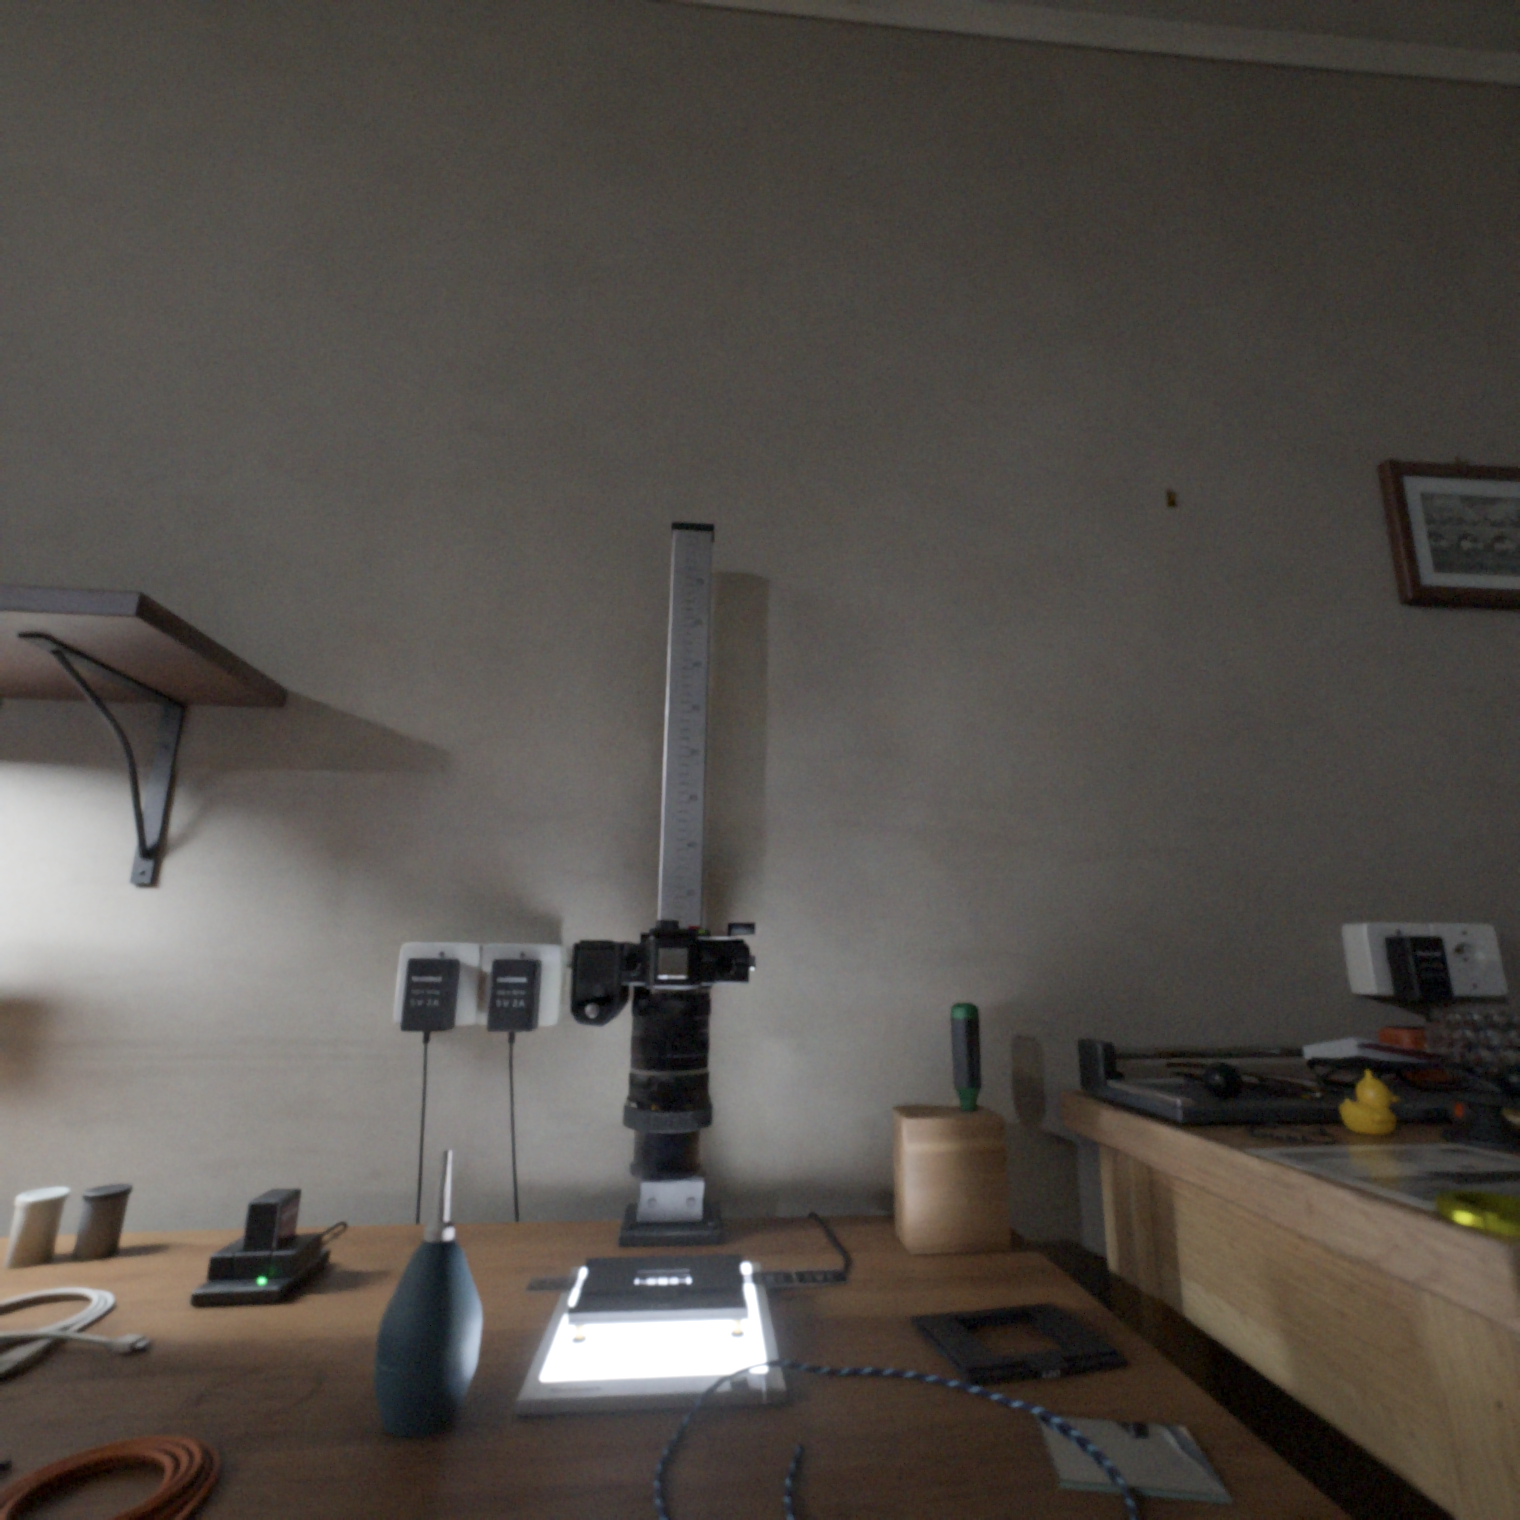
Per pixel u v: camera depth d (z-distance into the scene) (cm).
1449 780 105.4
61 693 88.8
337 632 96.3
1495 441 119.0
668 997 59.6
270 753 92.3
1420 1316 47.3
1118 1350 54.0
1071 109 126.7
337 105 114.0
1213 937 97.5
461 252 110.3
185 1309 60.0
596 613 99.9
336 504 100.1
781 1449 42.9
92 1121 82.1
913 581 104.9
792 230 116.3
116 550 96.2
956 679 102.2
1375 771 104.7
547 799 94.0
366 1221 82.2
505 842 92.4
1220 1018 95.3
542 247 111.7
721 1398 46.7
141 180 108.2
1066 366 115.2
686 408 107.8
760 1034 90.1
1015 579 106.4
